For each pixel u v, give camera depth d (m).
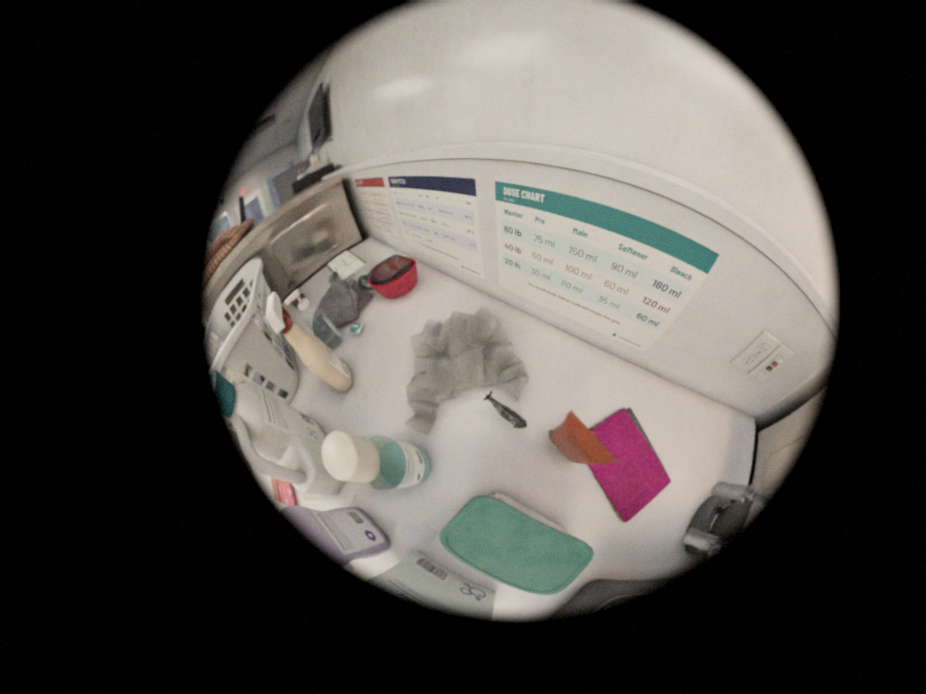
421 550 0.138
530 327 0.504
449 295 0.574
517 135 0.434
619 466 0.266
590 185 0.256
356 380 0.363
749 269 0.173
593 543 0.166
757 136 0.109
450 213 0.448
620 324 0.386
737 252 0.176
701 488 0.191
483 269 0.518
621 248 0.291
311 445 0.173
